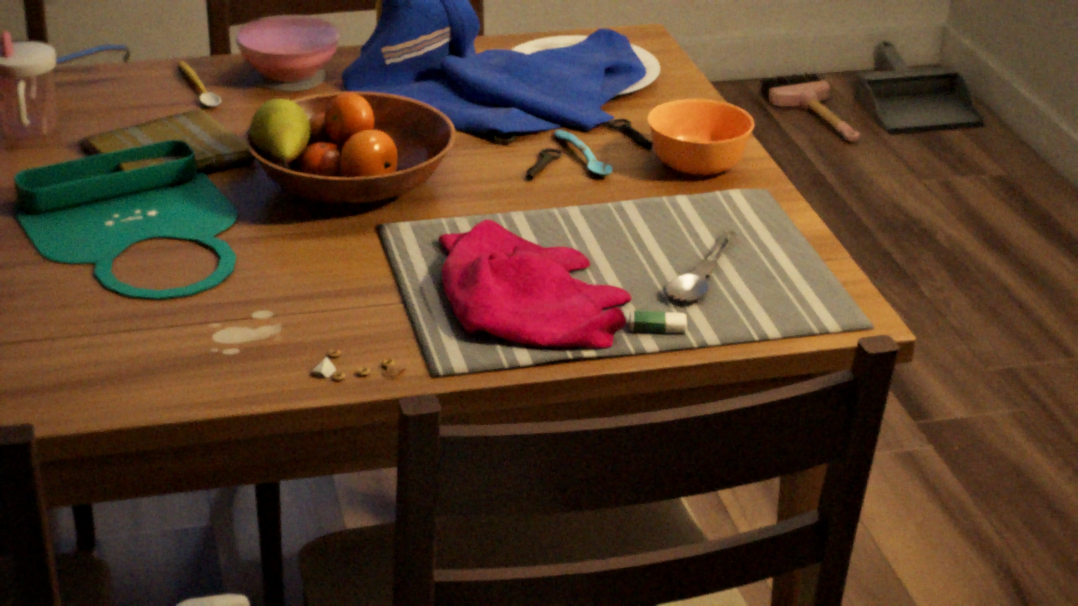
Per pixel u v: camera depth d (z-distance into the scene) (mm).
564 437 1414
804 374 1820
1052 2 3876
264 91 2319
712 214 2045
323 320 1838
